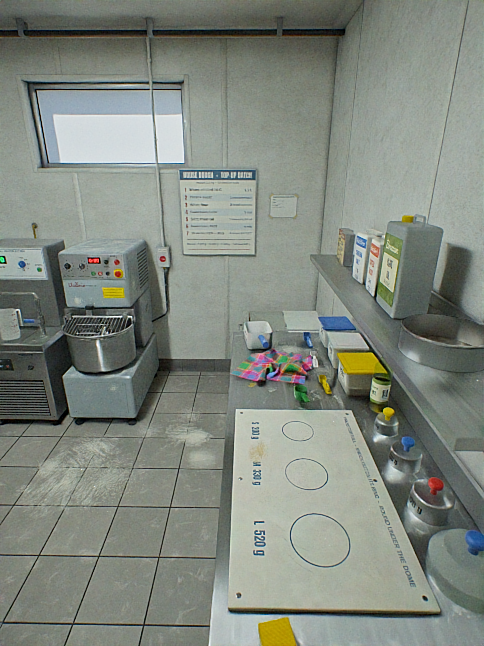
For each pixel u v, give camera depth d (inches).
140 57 105.05
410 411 54.60
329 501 41.22
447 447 44.89
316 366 70.17
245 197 117.95
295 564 34.56
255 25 99.88
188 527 79.00
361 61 81.76
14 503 84.74
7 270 105.44
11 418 108.86
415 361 34.11
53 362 105.94
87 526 79.18
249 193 117.48
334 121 106.29
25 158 115.30
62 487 89.00
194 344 138.24
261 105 109.02
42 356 101.07
